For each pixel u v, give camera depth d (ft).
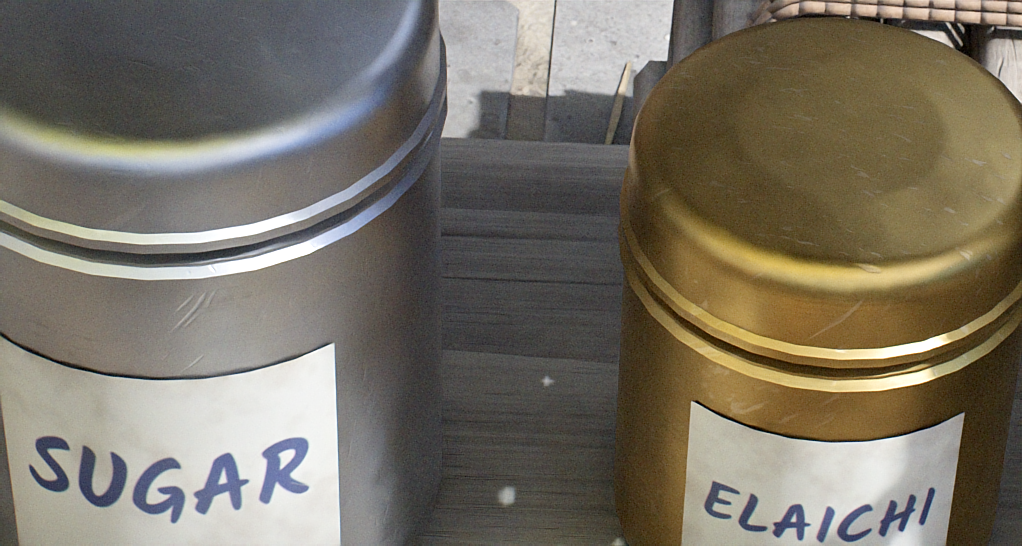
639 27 6.301
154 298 1.561
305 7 1.593
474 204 2.054
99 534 1.679
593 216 2.053
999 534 1.855
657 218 1.634
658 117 1.678
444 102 1.666
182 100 1.532
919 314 1.612
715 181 1.635
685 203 1.625
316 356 1.623
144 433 1.622
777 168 1.643
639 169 1.656
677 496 1.736
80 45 1.556
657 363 1.693
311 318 1.605
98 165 1.508
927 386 1.653
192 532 1.673
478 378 1.928
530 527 1.834
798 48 1.728
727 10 5.467
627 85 6.152
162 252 1.536
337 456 1.681
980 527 1.793
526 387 1.924
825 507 1.694
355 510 1.723
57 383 1.612
